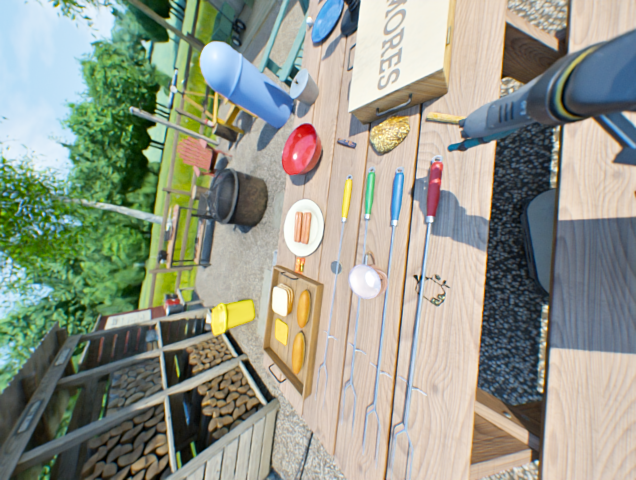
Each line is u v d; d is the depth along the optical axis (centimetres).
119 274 2495.4
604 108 14.0
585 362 42.6
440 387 38.9
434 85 42.6
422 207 45.6
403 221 48.6
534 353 72.8
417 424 41.1
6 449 122.7
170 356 236.6
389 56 47.2
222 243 363.6
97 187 2759.9
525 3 86.6
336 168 68.4
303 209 79.1
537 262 63.9
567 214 46.8
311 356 63.0
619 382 39.4
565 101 15.5
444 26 38.4
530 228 66.1
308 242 74.6
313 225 73.6
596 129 45.2
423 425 40.3
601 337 41.5
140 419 156.0
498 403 57.2
